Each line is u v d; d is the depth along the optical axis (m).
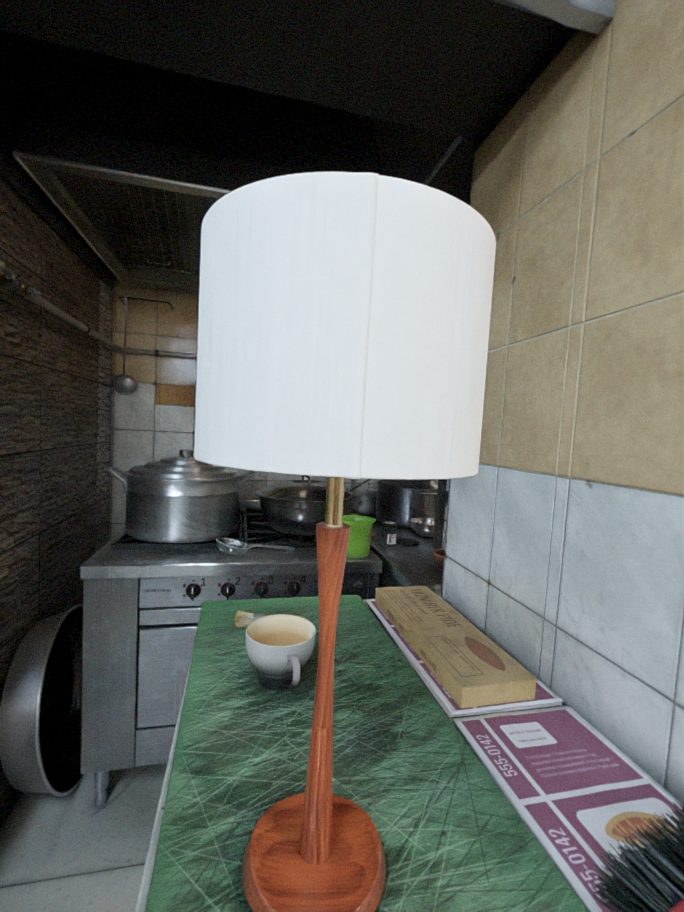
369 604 1.063
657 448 0.578
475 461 0.314
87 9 0.796
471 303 0.282
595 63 0.710
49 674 1.613
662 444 0.571
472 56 0.850
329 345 0.250
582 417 0.708
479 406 0.310
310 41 0.837
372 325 0.250
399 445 0.260
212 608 0.946
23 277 1.365
